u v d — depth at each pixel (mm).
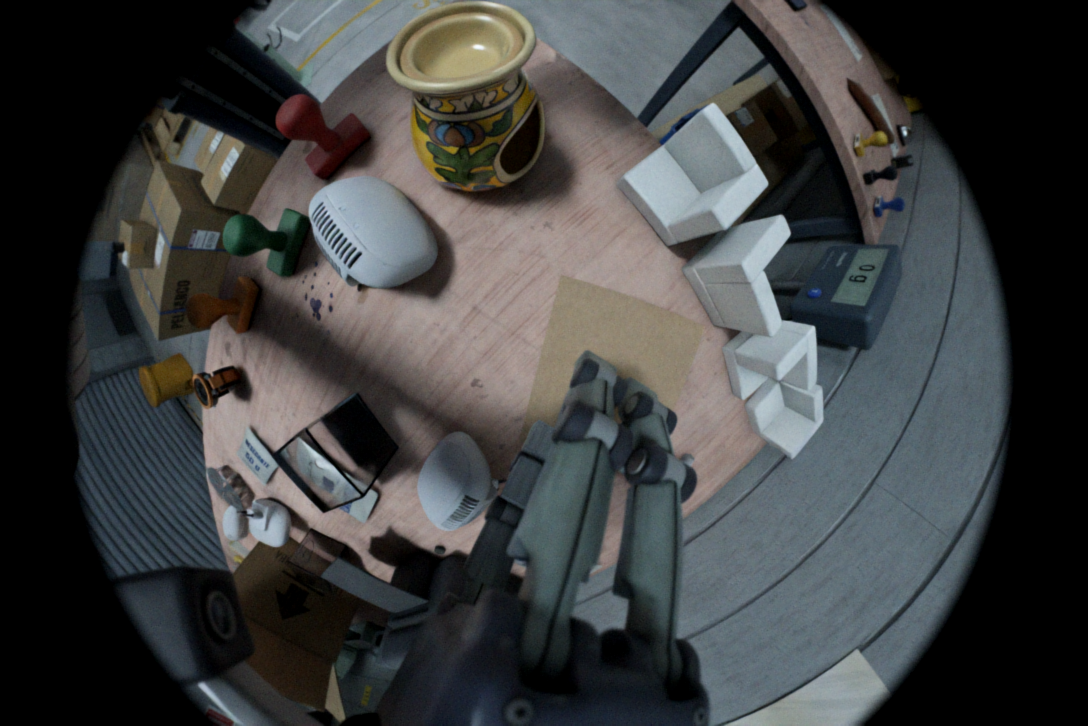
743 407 253
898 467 99
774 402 233
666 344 212
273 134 165
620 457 61
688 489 61
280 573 218
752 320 150
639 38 502
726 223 110
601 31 493
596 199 165
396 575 278
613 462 61
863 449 152
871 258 163
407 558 302
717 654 141
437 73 60
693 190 147
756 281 124
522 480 117
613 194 164
